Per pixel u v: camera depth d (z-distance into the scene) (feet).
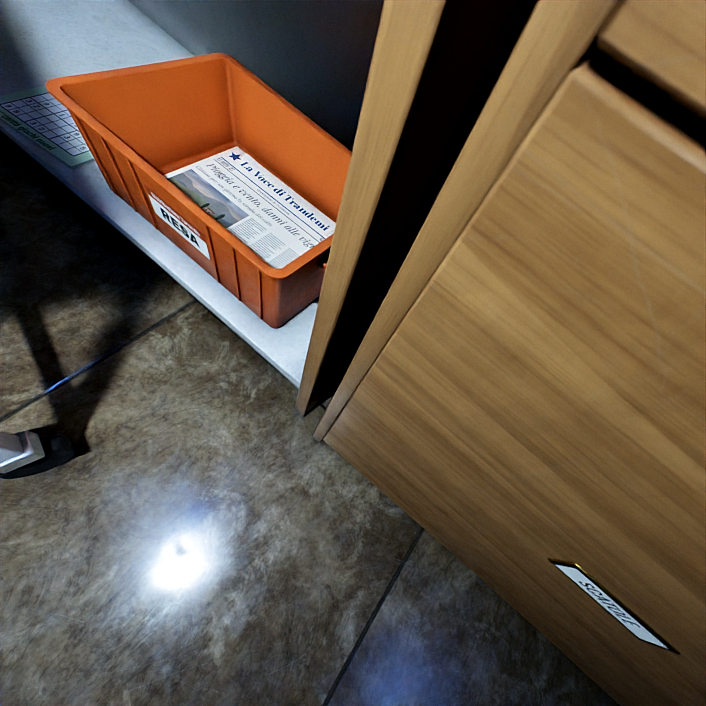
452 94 0.561
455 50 0.471
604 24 0.248
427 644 1.660
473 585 1.841
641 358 0.388
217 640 1.450
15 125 1.826
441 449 0.874
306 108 2.273
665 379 0.387
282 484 1.791
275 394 1.996
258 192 2.043
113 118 1.633
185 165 2.047
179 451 1.720
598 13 0.283
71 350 1.785
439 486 1.061
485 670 1.684
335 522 1.782
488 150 0.396
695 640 0.731
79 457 1.593
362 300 1.095
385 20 0.421
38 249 1.975
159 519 1.574
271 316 1.628
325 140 1.809
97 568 1.444
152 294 2.049
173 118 1.845
